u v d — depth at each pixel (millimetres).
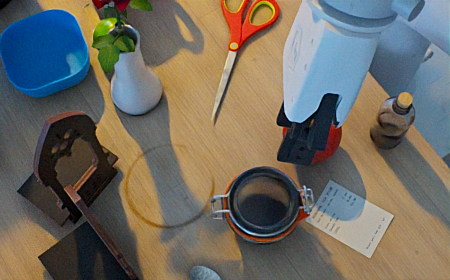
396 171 780
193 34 850
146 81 769
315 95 524
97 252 728
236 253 744
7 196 770
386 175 778
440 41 762
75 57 831
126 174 780
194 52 840
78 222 758
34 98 818
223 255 744
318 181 776
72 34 838
